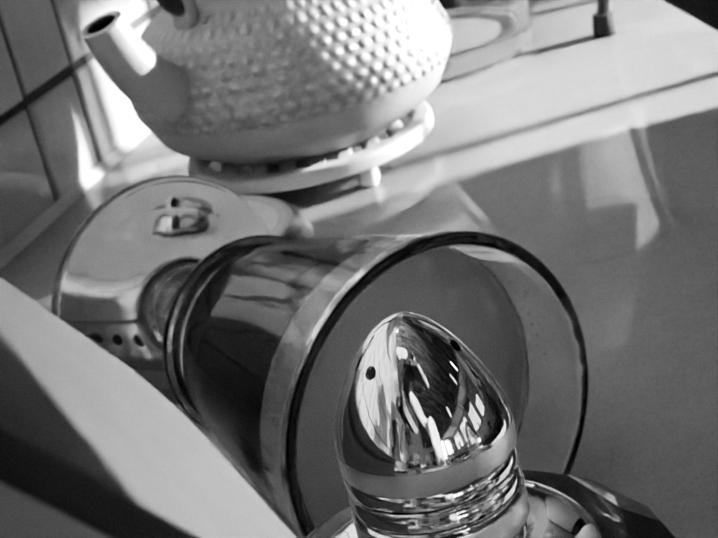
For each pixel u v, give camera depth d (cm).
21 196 65.4
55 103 69.5
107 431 5.8
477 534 13.6
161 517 5.2
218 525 6.0
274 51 57.3
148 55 57.1
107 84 75.2
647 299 45.1
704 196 52.1
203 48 58.3
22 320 6.5
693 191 52.8
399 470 13.3
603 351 42.4
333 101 57.6
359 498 13.8
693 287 45.2
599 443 37.6
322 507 32.3
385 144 61.4
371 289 32.0
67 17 71.7
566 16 82.5
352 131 59.2
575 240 50.9
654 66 69.1
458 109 69.6
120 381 7.3
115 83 57.3
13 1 66.7
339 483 32.4
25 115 66.6
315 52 57.3
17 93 66.1
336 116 58.2
